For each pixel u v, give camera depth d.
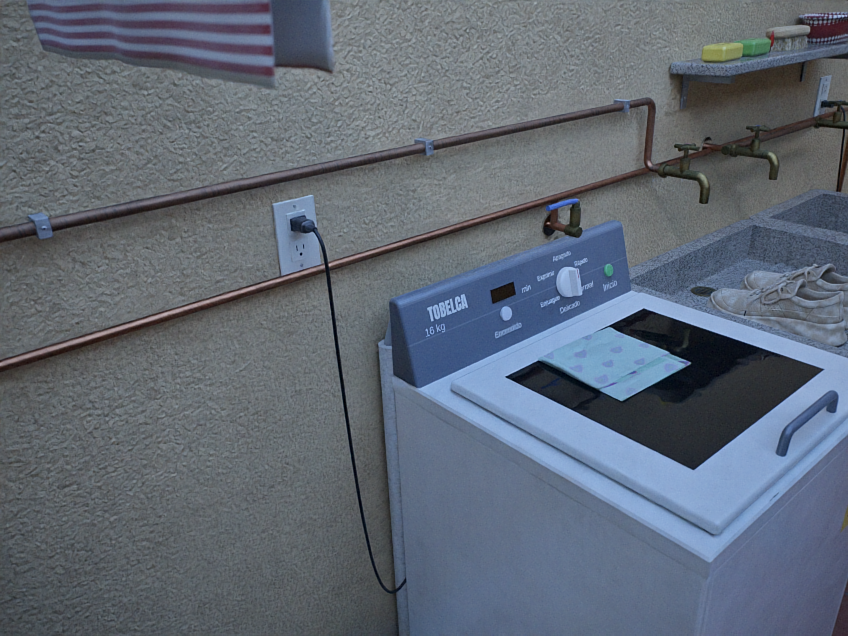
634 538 0.921
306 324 1.169
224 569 1.212
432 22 1.150
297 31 0.381
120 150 0.898
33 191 0.848
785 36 1.720
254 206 1.043
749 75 1.853
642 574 0.929
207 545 1.173
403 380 1.244
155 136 0.921
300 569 1.331
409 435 1.278
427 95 1.188
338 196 1.133
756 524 0.907
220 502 1.164
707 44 1.683
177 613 1.176
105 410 0.989
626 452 0.994
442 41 1.174
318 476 1.289
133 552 1.086
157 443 1.057
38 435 0.939
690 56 1.653
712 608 0.894
